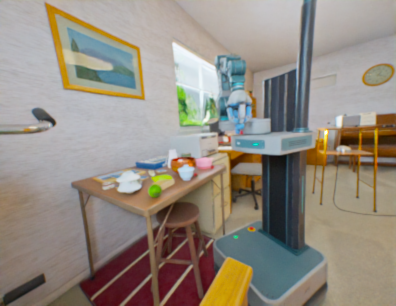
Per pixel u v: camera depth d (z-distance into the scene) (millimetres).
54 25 992
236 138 830
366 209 1794
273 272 816
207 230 1531
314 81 3769
